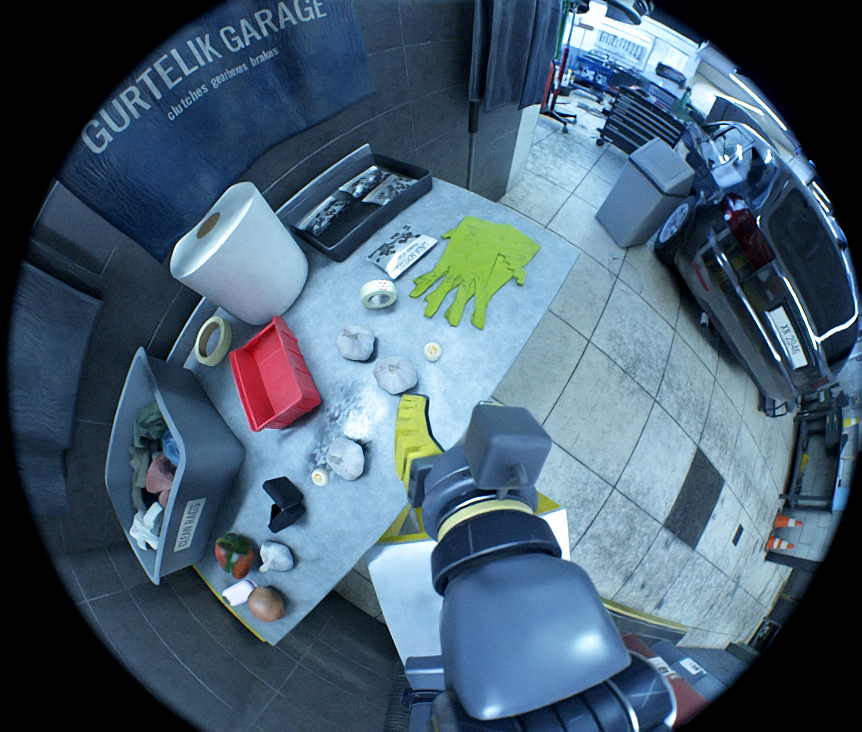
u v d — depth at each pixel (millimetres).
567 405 1224
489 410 89
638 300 1342
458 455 101
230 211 243
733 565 764
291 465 361
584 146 1781
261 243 289
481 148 919
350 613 928
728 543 855
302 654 508
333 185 464
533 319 398
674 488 1063
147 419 305
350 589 1040
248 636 429
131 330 267
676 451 1117
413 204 464
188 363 411
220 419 367
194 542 278
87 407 185
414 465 106
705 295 919
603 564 1004
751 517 856
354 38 138
